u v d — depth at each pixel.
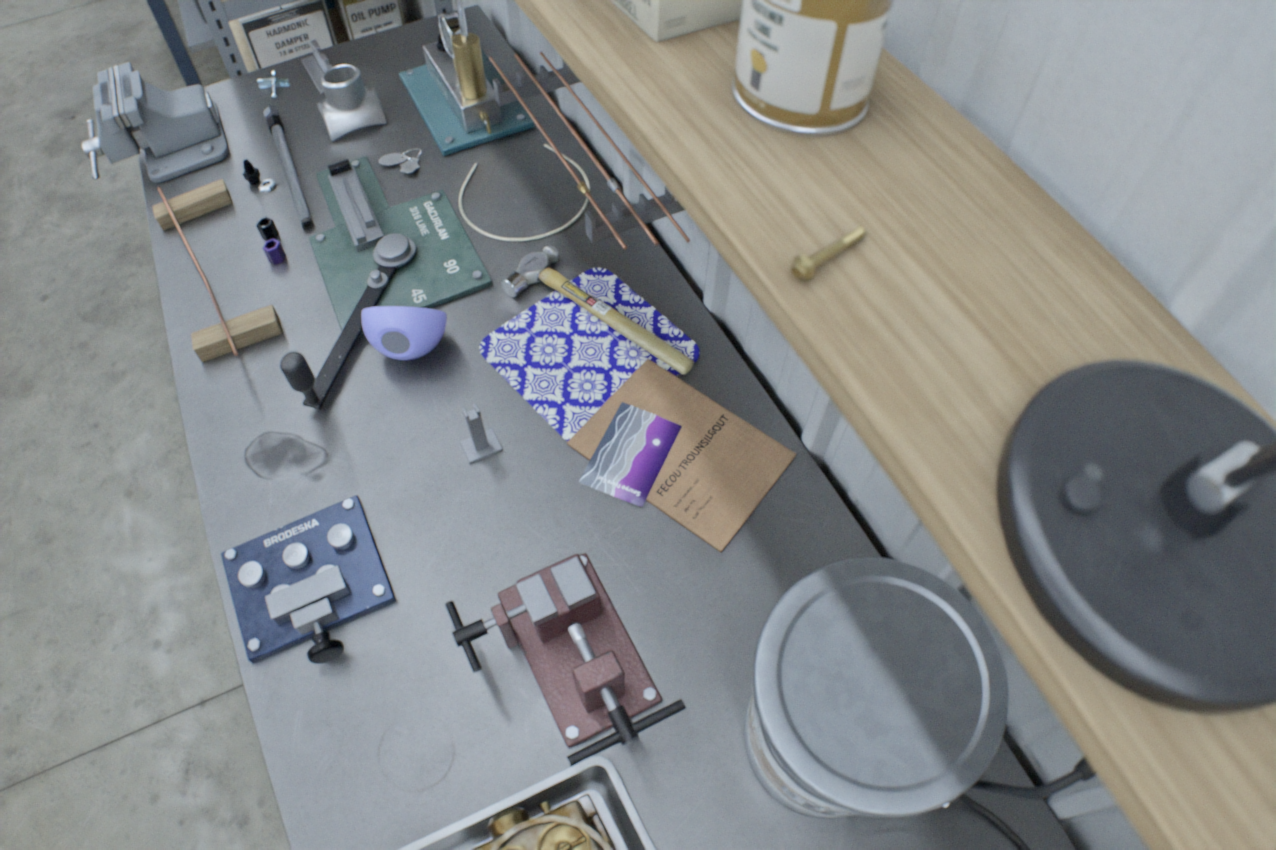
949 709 0.550
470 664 0.694
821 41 0.415
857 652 0.573
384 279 1.000
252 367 0.952
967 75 0.494
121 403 2.018
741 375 0.955
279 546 0.814
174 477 1.902
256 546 0.813
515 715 0.741
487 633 0.711
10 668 1.629
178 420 1.992
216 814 1.491
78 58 2.922
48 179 2.516
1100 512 0.315
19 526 1.817
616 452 0.890
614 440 0.898
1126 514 0.314
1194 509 0.300
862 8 0.400
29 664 1.635
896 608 0.591
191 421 0.908
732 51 0.518
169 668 1.647
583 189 0.868
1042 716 0.691
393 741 0.724
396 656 0.768
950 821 0.690
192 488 1.886
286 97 1.249
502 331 0.982
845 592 0.598
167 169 1.134
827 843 0.682
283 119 1.217
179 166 1.137
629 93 0.489
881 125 0.479
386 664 0.763
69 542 1.798
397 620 0.788
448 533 0.840
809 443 0.897
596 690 0.677
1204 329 0.398
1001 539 0.330
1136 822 0.281
